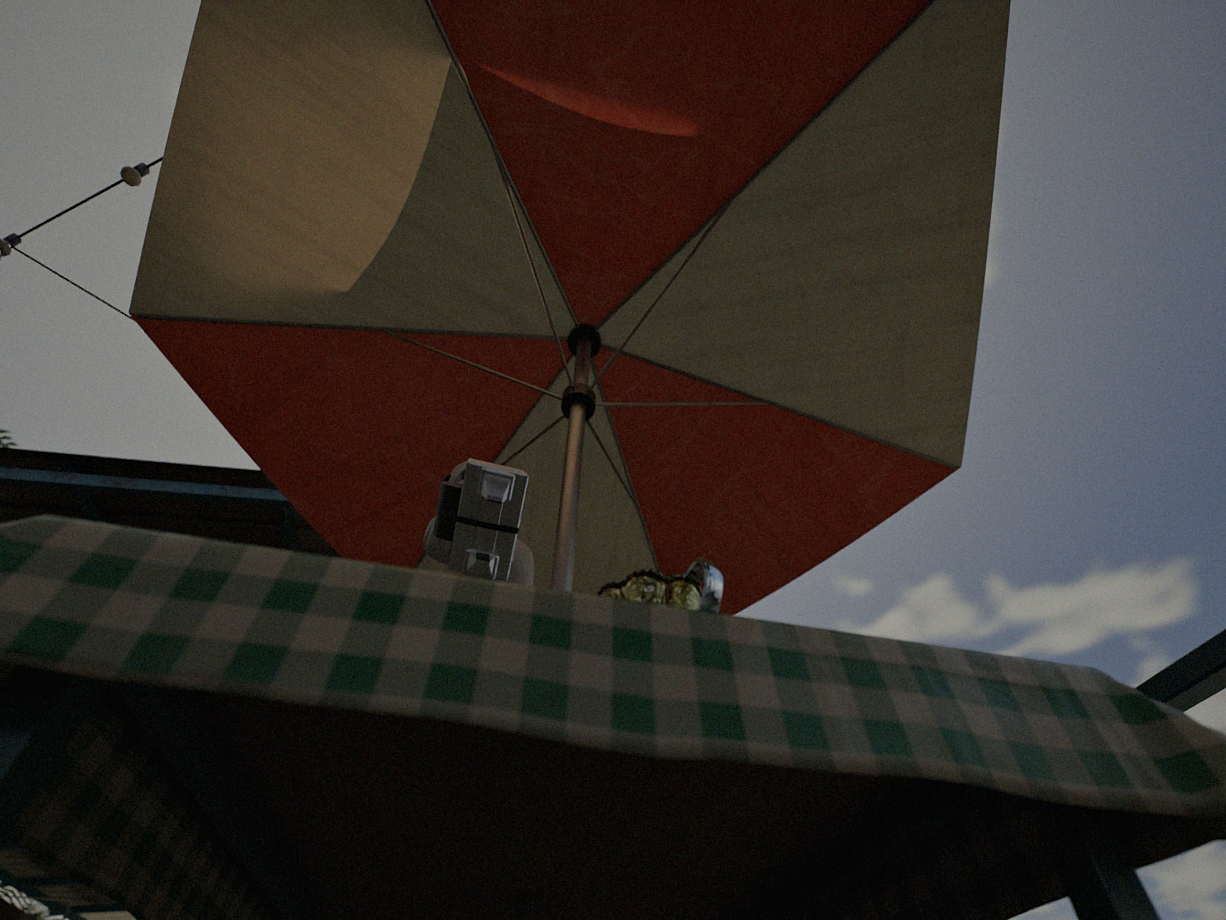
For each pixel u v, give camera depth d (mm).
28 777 323
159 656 320
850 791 582
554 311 1796
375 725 513
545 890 830
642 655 381
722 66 1222
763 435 1919
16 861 6408
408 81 1270
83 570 345
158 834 564
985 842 554
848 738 361
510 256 1626
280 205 1400
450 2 1179
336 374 1765
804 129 1309
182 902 638
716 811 623
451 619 367
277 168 1338
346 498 2009
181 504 3178
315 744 541
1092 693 432
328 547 3489
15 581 331
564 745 529
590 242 1597
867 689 391
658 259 1633
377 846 725
